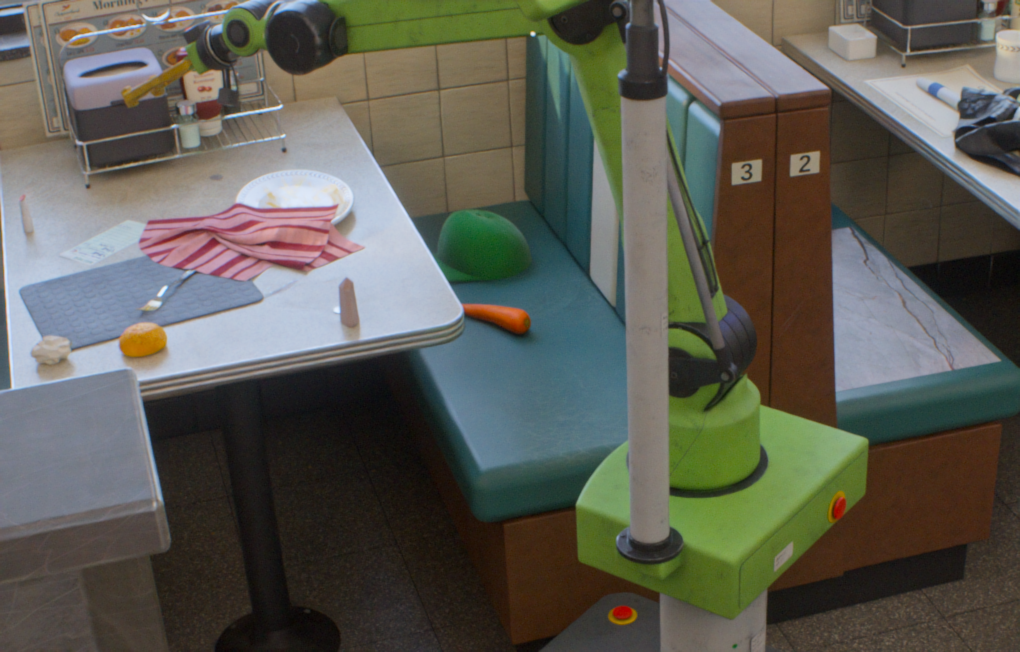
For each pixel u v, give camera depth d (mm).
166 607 3348
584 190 3387
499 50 3669
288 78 3548
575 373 3140
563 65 3398
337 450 3827
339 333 2665
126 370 897
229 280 2829
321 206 3053
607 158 2249
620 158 2239
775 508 2389
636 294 2100
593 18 2117
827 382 2970
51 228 3049
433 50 3620
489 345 3239
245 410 2923
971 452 3177
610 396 3067
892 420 3068
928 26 3614
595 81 2197
